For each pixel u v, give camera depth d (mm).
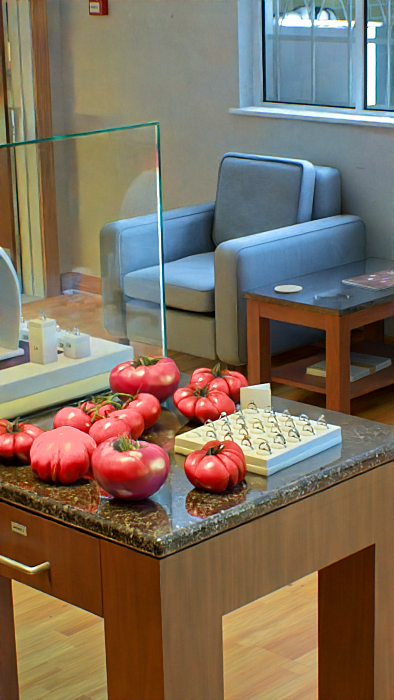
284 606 3970
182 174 6821
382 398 5692
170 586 2084
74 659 3710
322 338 5985
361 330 6267
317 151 6241
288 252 5727
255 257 5595
